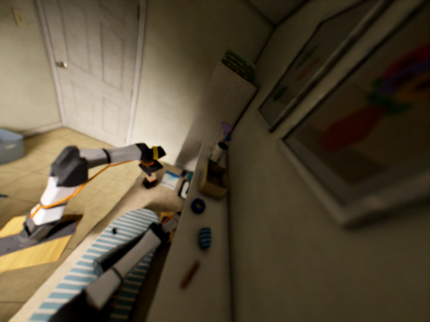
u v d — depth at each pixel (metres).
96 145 2.374
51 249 0.660
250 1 1.437
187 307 0.379
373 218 0.240
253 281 0.389
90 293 0.395
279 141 0.508
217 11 1.504
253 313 0.360
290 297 0.301
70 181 0.514
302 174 0.360
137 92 1.963
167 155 2.538
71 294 0.613
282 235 0.362
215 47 1.641
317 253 0.287
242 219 0.538
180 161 1.543
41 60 1.820
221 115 1.216
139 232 0.838
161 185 1.267
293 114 0.546
